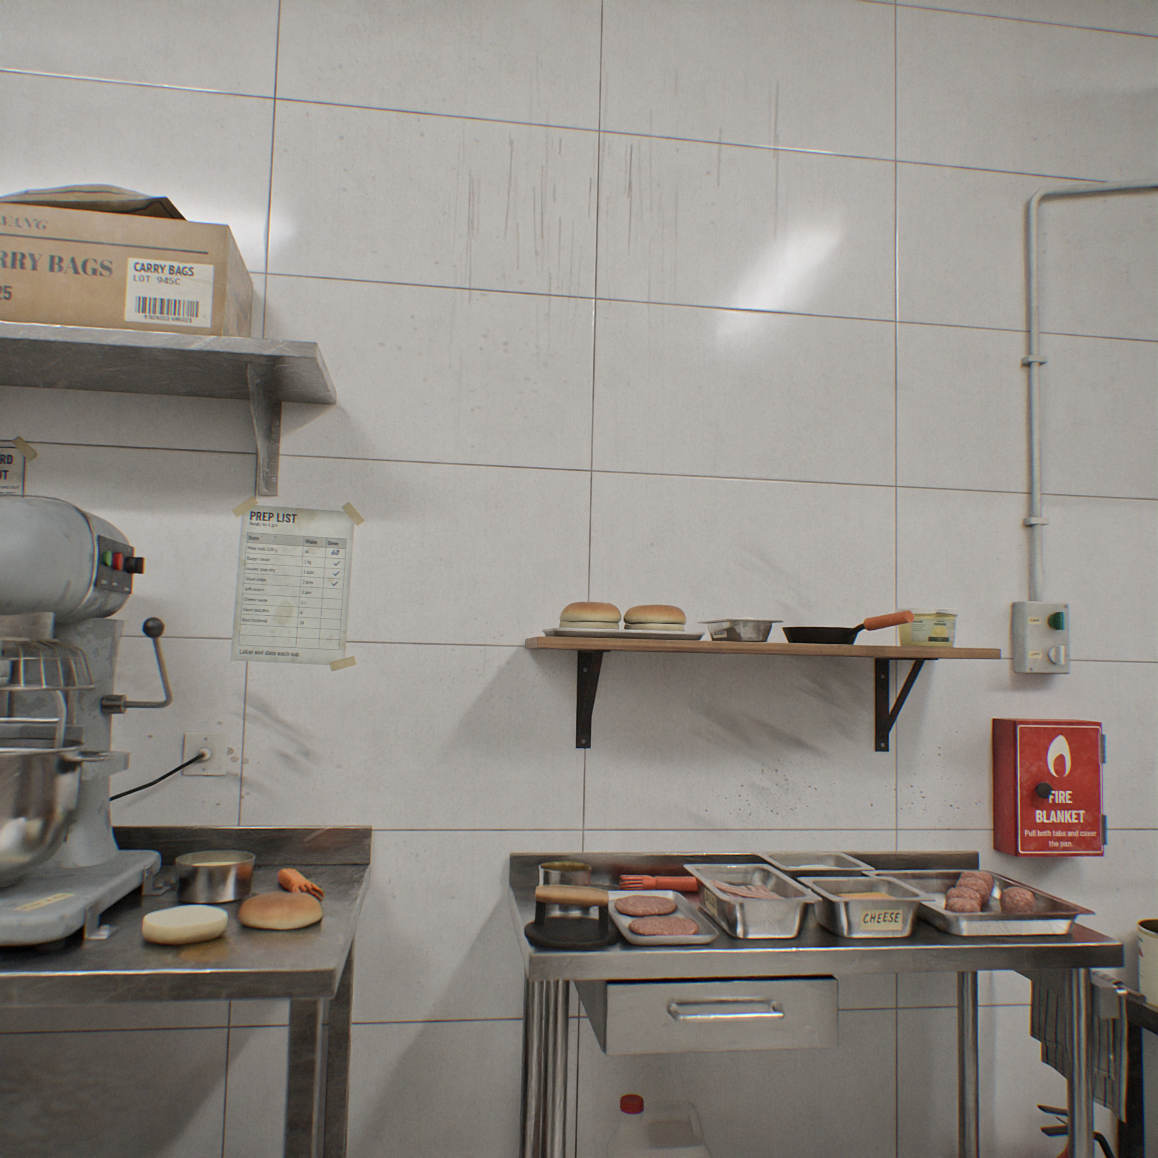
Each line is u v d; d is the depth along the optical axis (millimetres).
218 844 1778
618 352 1974
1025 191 2131
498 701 1889
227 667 1822
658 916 1595
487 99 1973
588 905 1514
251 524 1845
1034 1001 1838
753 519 1989
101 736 1590
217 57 1902
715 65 2049
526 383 1942
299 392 1795
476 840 1864
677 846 1918
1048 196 2138
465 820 1864
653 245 2001
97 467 1815
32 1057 1727
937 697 2018
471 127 1964
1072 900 2028
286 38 1924
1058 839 1943
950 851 1973
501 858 1868
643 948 1461
